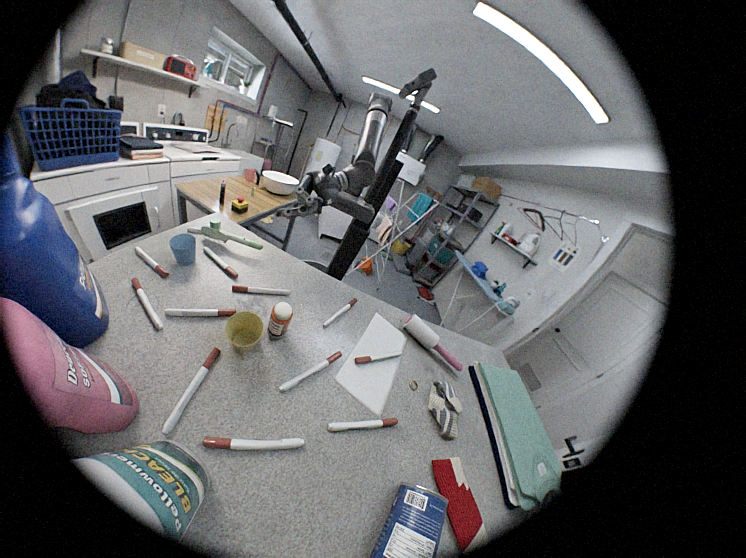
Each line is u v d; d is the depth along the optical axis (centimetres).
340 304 39.4
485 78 68.6
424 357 32.4
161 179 68.5
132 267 20.6
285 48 135.3
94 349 8.1
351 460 12.0
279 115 233.1
